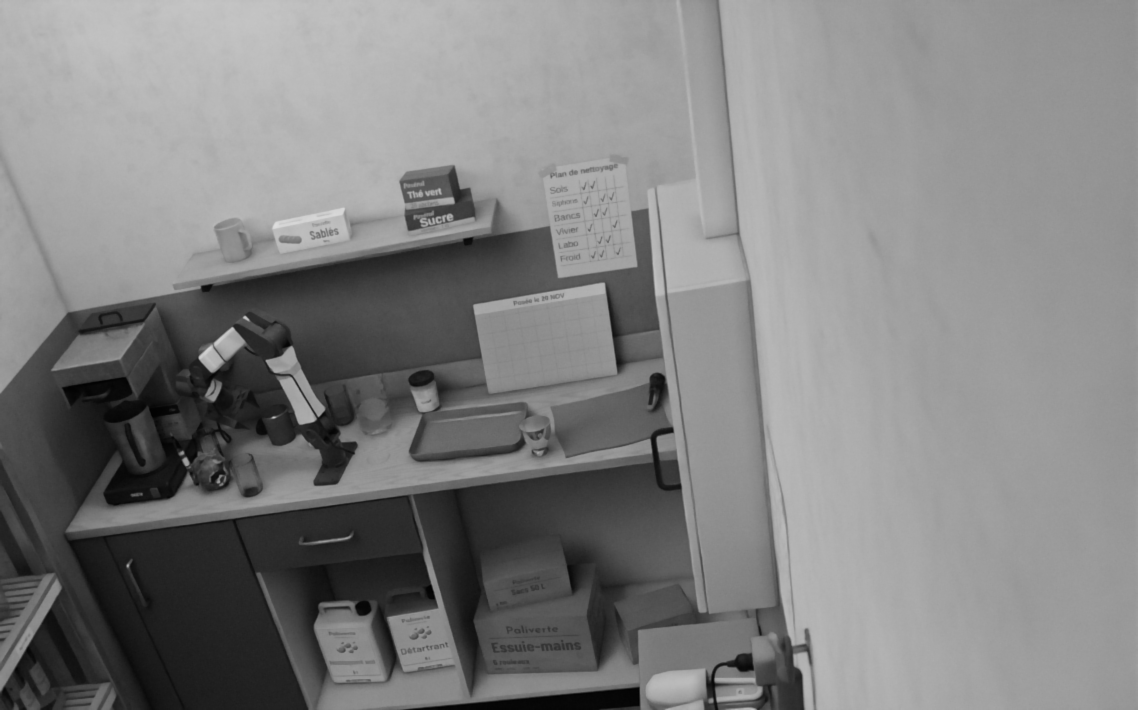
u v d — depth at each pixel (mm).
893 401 562
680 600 3464
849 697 951
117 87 3067
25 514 2951
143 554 3311
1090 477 288
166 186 3206
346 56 2963
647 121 2976
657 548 3700
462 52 2928
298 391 3112
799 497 1217
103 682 3252
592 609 3468
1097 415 277
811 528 1116
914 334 489
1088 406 283
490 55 2925
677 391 1721
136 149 3156
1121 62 237
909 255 479
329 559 3252
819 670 1234
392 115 3034
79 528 3284
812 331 890
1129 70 233
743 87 1298
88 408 3505
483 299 3297
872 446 650
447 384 3448
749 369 1687
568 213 3131
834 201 682
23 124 3149
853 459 739
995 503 386
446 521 3489
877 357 594
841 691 1014
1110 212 253
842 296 697
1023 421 341
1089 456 286
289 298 3357
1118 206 248
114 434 3276
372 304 3341
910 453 533
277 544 3241
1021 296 327
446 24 2895
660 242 1786
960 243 390
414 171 3027
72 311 3454
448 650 3614
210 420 3604
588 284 3240
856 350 666
